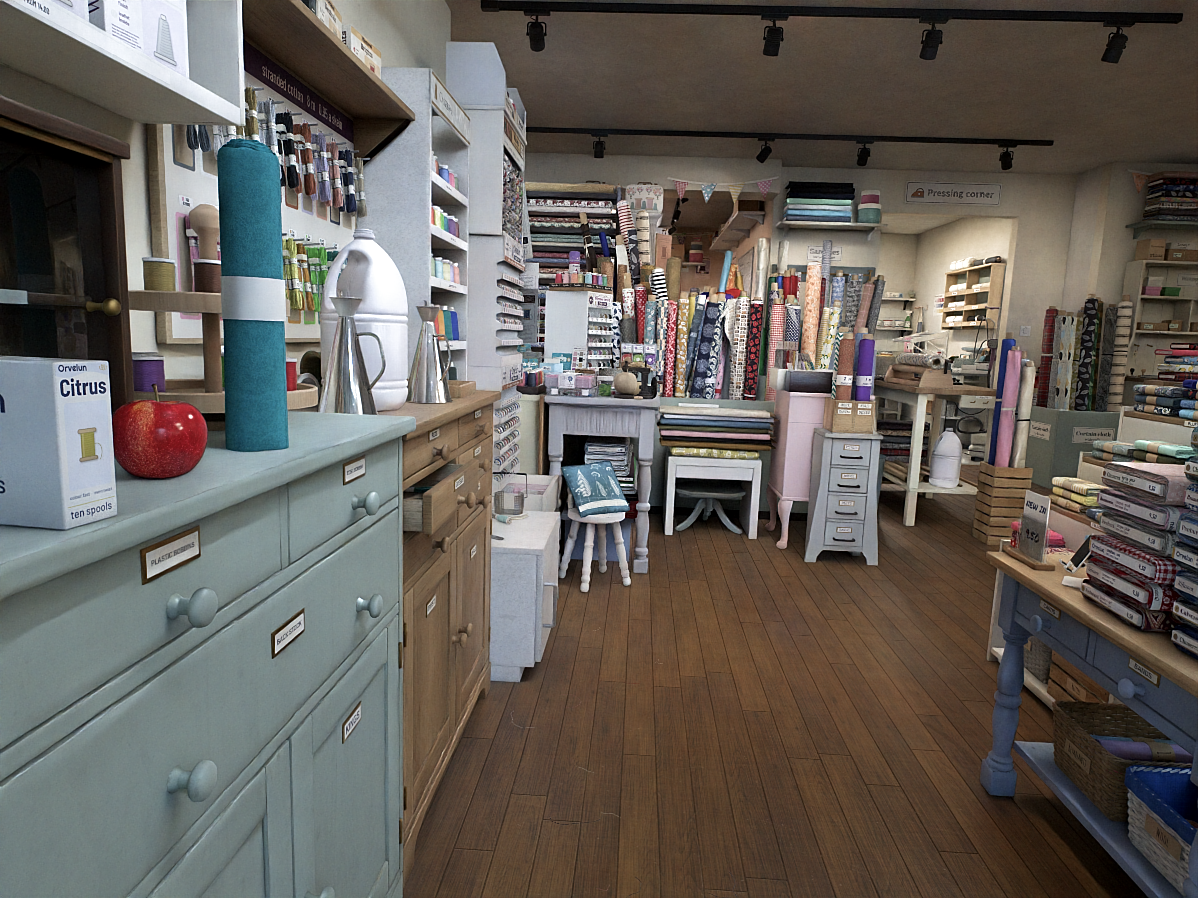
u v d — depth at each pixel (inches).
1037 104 182.40
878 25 140.94
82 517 20.33
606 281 162.27
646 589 123.83
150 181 48.14
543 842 61.29
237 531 28.76
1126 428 94.26
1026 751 68.87
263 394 32.98
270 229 32.31
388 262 57.67
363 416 47.76
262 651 31.15
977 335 307.47
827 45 151.27
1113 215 236.12
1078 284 249.28
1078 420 225.86
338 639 39.27
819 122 203.99
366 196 81.70
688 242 404.32
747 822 64.82
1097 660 55.13
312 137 67.89
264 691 31.47
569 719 81.04
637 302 178.70
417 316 83.33
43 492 19.76
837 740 78.81
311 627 35.86
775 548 151.43
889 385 187.61
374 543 44.10
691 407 160.03
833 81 171.82
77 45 33.90
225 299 32.29
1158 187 227.53
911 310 403.07
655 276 174.42
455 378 99.71
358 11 81.22
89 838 21.46
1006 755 69.77
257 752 31.10
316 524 35.90
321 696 37.46
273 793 32.70
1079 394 228.60
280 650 32.62
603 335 163.70
